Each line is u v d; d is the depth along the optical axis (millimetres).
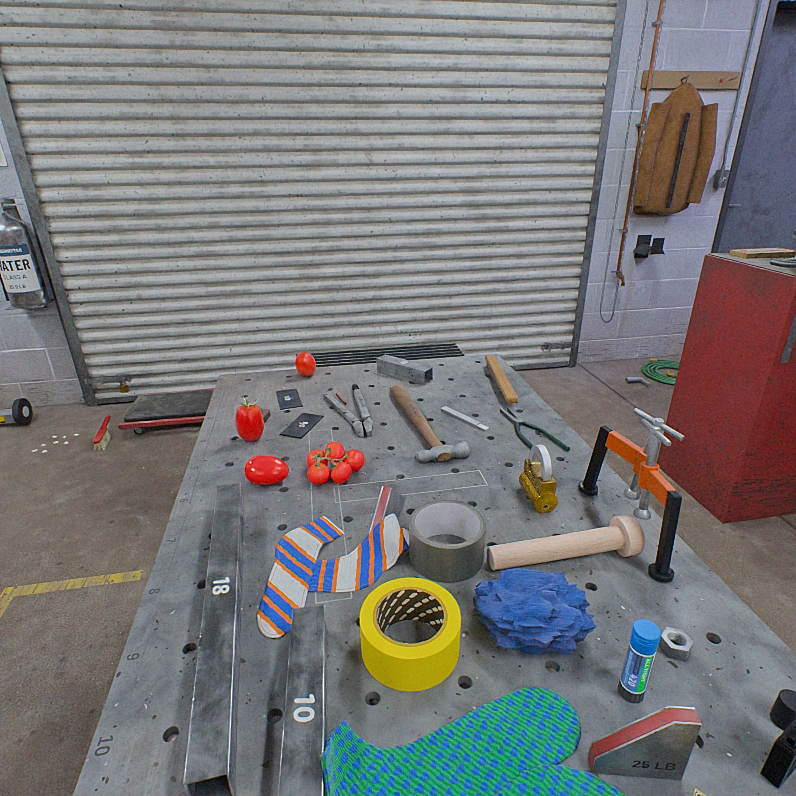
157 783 484
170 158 2743
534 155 3055
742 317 1945
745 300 1925
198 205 2854
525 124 2983
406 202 3032
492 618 600
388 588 629
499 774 483
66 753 1342
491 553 712
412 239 3141
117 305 3001
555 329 3550
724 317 2030
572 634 575
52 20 2417
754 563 1928
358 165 2917
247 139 2772
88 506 2281
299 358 1310
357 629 637
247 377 1353
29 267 2739
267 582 706
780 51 3276
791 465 2061
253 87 2680
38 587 1857
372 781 477
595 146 3096
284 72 2677
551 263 3346
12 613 1753
